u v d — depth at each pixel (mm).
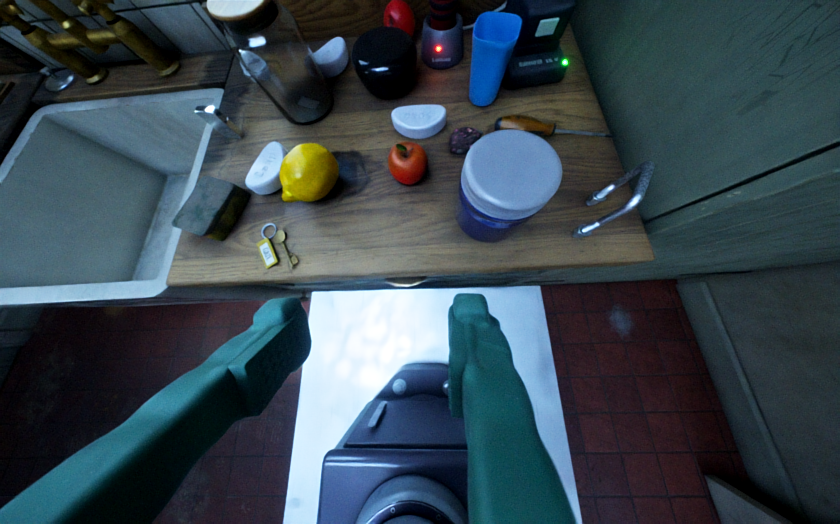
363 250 310
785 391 778
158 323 1222
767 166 189
